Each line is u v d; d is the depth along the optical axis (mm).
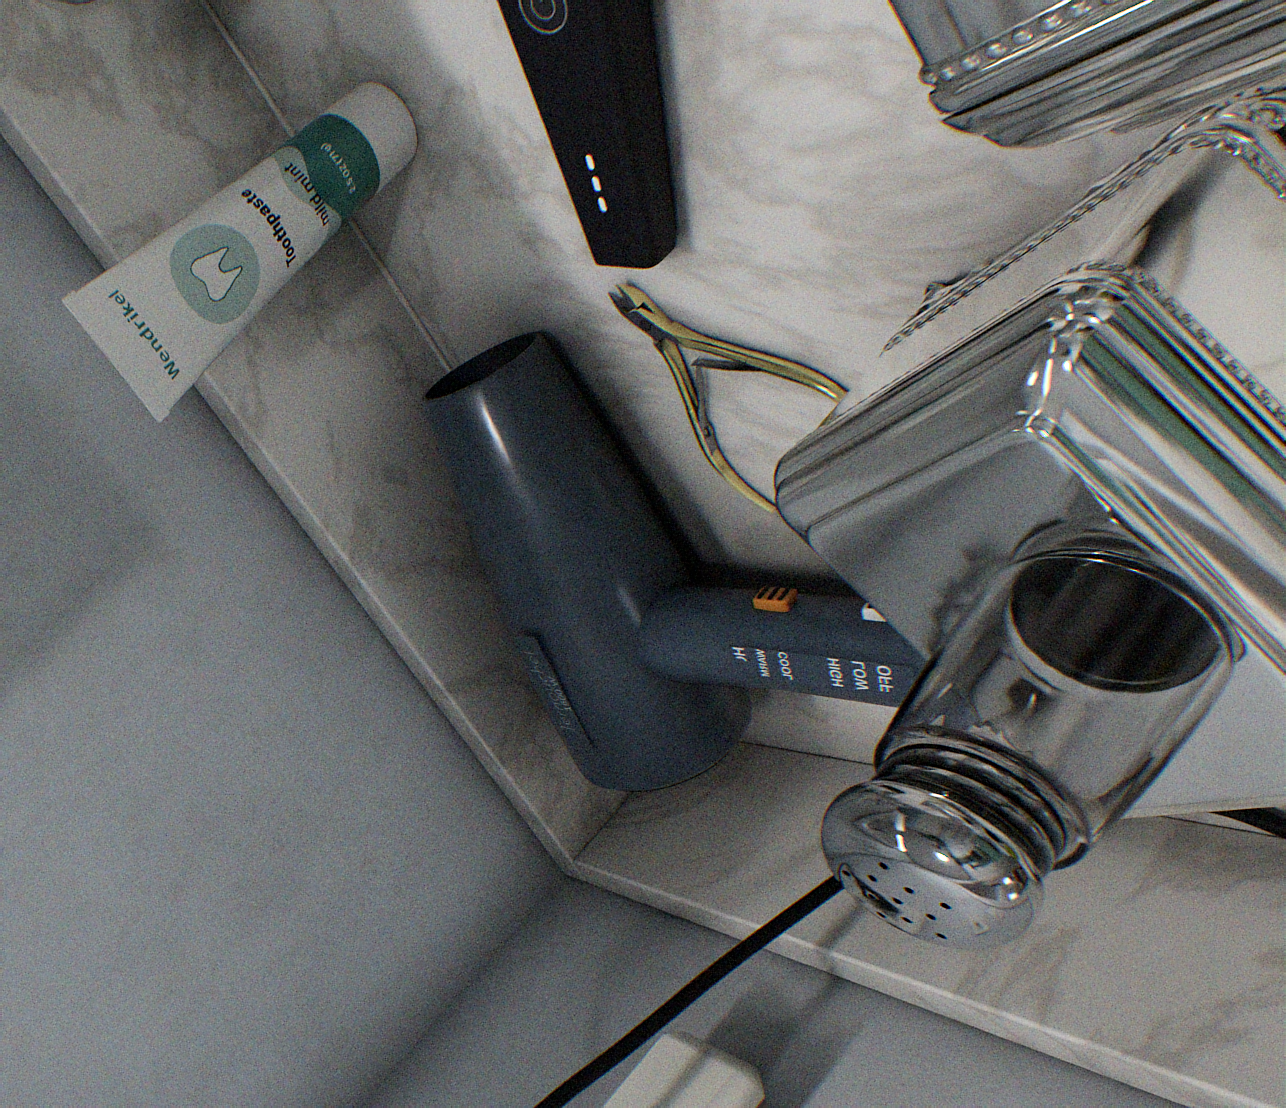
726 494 435
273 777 528
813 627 398
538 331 446
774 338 362
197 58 445
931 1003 403
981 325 228
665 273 376
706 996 484
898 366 266
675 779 476
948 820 195
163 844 511
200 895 521
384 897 561
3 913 486
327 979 555
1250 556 199
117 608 487
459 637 531
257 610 513
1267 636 204
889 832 201
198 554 498
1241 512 197
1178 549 205
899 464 242
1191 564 205
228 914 528
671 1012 409
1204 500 199
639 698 460
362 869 554
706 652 429
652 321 388
